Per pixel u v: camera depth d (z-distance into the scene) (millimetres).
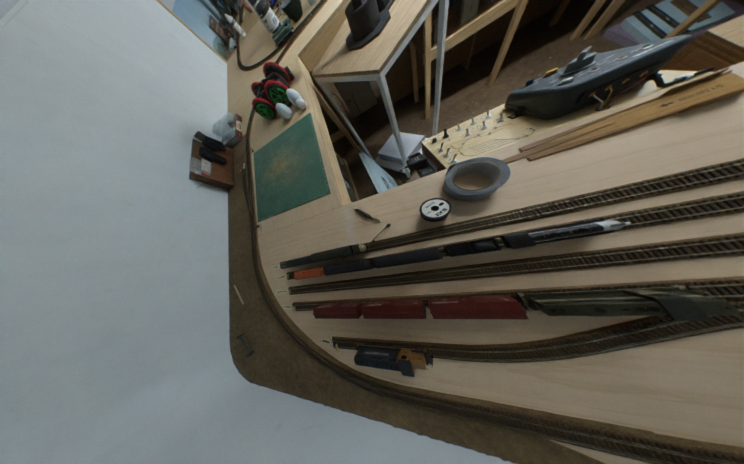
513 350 252
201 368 520
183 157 730
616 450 196
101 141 535
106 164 524
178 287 553
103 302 424
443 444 271
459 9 935
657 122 229
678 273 201
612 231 217
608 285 222
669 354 195
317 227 505
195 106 884
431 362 285
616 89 247
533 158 284
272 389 472
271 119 768
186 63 946
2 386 304
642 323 204
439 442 274
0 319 323
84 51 587
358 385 355
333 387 387
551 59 1122
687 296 173
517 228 280
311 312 459
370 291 387
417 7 506
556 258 248
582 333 227
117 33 701
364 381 353
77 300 396
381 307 312
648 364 200
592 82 236
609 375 212
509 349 256
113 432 361
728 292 182
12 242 360
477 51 1261
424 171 436
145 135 643
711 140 206
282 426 355
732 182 195
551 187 269
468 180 329
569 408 222
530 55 1185
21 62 463
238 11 1357
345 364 384
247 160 797
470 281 299
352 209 453
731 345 178
